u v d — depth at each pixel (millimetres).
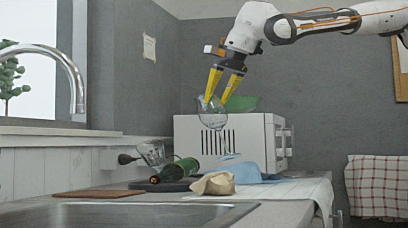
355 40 2799
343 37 2814
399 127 2688
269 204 1252
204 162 2331
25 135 1458
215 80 1844
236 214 1051
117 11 2187
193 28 2991
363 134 2718
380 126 2707
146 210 1290
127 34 2272
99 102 2102
